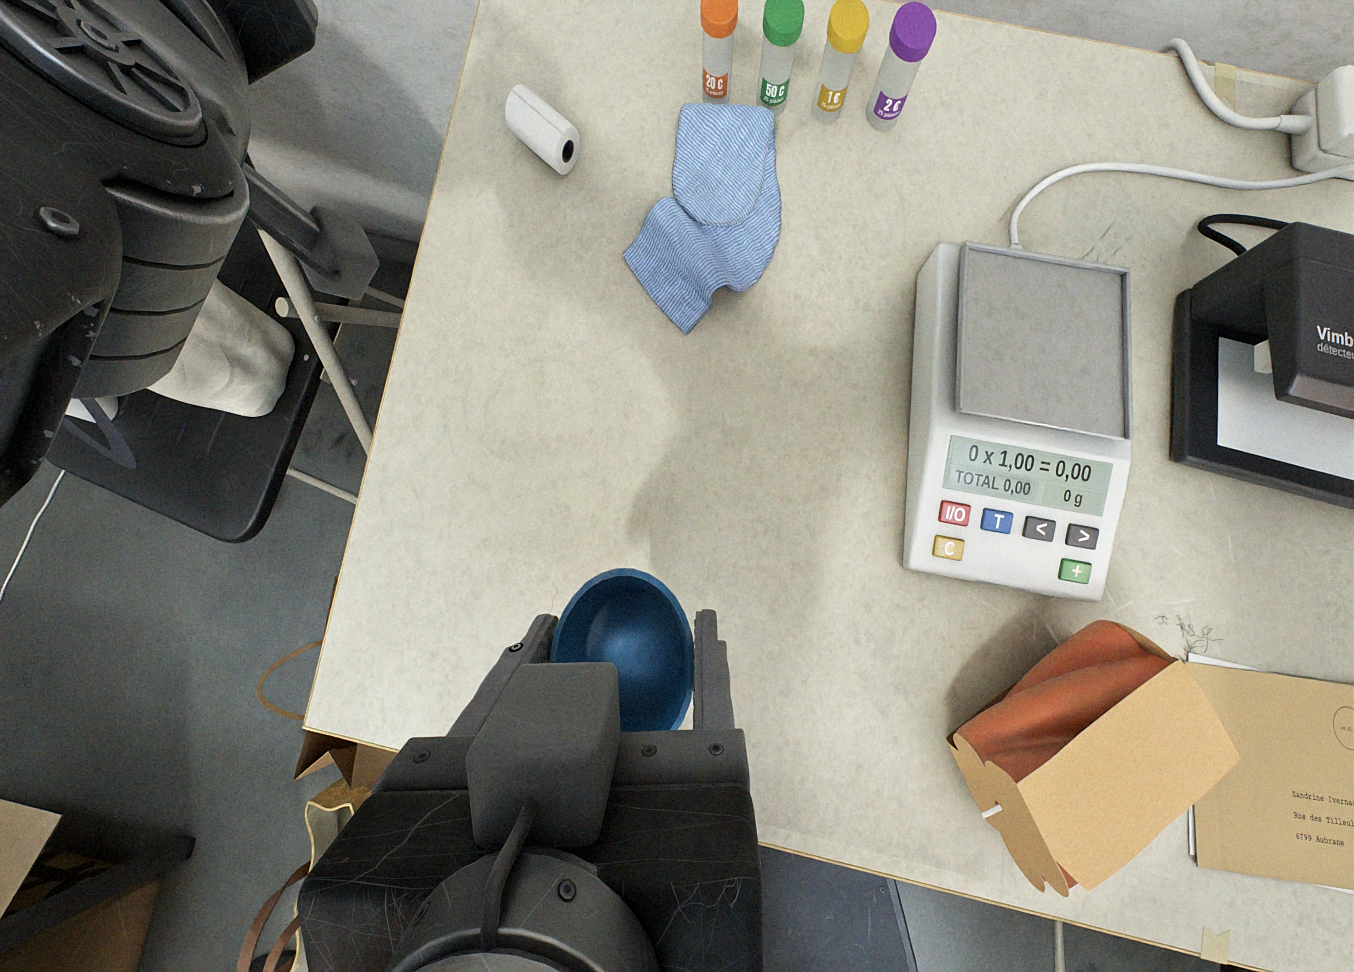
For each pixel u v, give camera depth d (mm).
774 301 412
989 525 352
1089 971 995
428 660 370
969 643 371
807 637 372
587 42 450
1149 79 444
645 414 398
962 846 351
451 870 111
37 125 99
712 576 379
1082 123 437
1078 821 273
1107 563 355
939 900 1014
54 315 88
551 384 402
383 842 118
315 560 1117
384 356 1189
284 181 1042
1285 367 318
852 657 370
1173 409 398
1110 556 355
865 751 360
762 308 412
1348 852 348
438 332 409
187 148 126
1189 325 393
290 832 1034
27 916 776
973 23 453
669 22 453
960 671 368
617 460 392
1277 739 359
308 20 216
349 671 369
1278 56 488
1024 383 343
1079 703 295
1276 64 494
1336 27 459
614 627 277
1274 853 348
